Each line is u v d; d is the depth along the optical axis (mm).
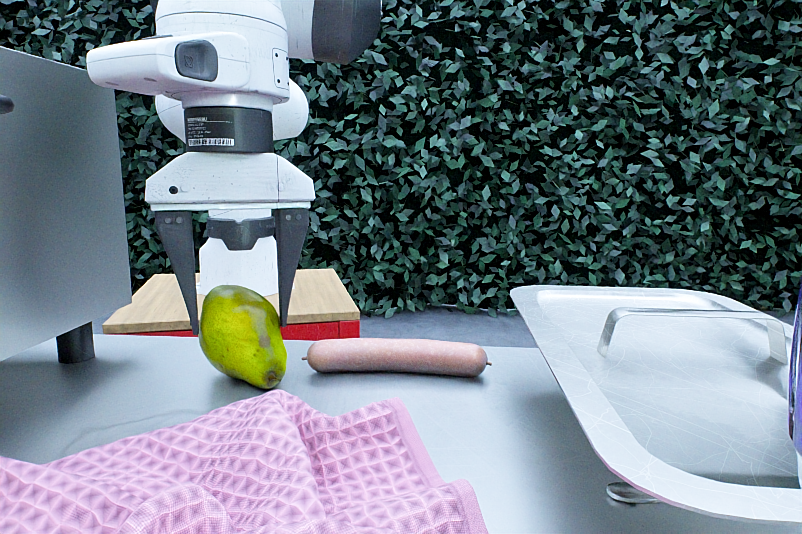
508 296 3433
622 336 359
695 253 3357
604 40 3159
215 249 977
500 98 3141
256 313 412
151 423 361
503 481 299
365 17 459
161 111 910
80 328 466
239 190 390
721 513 167
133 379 434
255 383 408
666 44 3006
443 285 3390
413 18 2737
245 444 279
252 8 359
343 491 282
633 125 3048
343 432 297
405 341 448
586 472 310
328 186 3033
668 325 386
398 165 2961
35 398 399
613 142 3074
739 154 3229
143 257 3440
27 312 381
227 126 373
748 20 2893
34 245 386
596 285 3193
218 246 973
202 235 3631
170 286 1061
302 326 884
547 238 3268
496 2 2966
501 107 3164
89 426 357
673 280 3477
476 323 3167
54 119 403
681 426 235
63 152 413
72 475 253
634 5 3026
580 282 3170
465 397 407
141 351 498
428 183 2792
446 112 2864
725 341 352
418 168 2772
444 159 2878
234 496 260
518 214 3180
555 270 3125
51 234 402
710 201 3077
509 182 3268
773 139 3189
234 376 422
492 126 3176
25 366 460
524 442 342
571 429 360
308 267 3159
